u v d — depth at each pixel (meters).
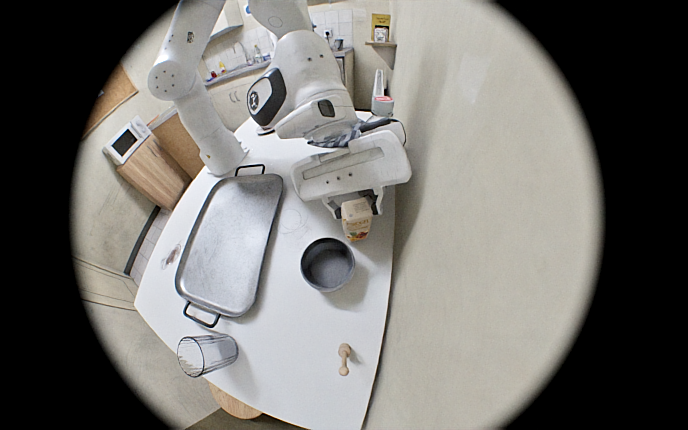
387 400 0.137
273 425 0.340
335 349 0.225
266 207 0.377
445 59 0.120
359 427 0.144
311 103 0.140
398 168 0.194
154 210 1.356
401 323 0.198
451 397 0.055
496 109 0.065
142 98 0.807
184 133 0.980
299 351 0.224
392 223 0.338
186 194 0.442
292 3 0.129
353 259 0.247
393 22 0.584
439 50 0.129
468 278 0.090
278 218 0.362
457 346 0.076
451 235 0.125
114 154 0.609
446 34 0.101
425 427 0.056
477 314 0.070
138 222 1.140
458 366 0.065
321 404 0.172
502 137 0.064
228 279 0.290
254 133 0.586
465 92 0.097
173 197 1.364
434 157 0.180
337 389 0.187
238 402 0.318
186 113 0.281
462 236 0.108
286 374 0.202
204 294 0.272
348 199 0.376
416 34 0.210
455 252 0.114
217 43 1.150
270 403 0.169
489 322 0.058
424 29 0.161
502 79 0.052
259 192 0.404
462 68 0.093
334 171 0.238
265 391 0.182
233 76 1.242
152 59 0.671
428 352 0.107
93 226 0.577
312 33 0.143
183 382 0.345
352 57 1.303
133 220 1.071
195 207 0.405
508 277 0.055
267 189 0.407
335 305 0.264
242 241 0.334
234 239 0.338
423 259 0.180
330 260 0.298
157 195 1.152
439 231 0.151
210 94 1.425
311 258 0.294
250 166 0.424
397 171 0.196
